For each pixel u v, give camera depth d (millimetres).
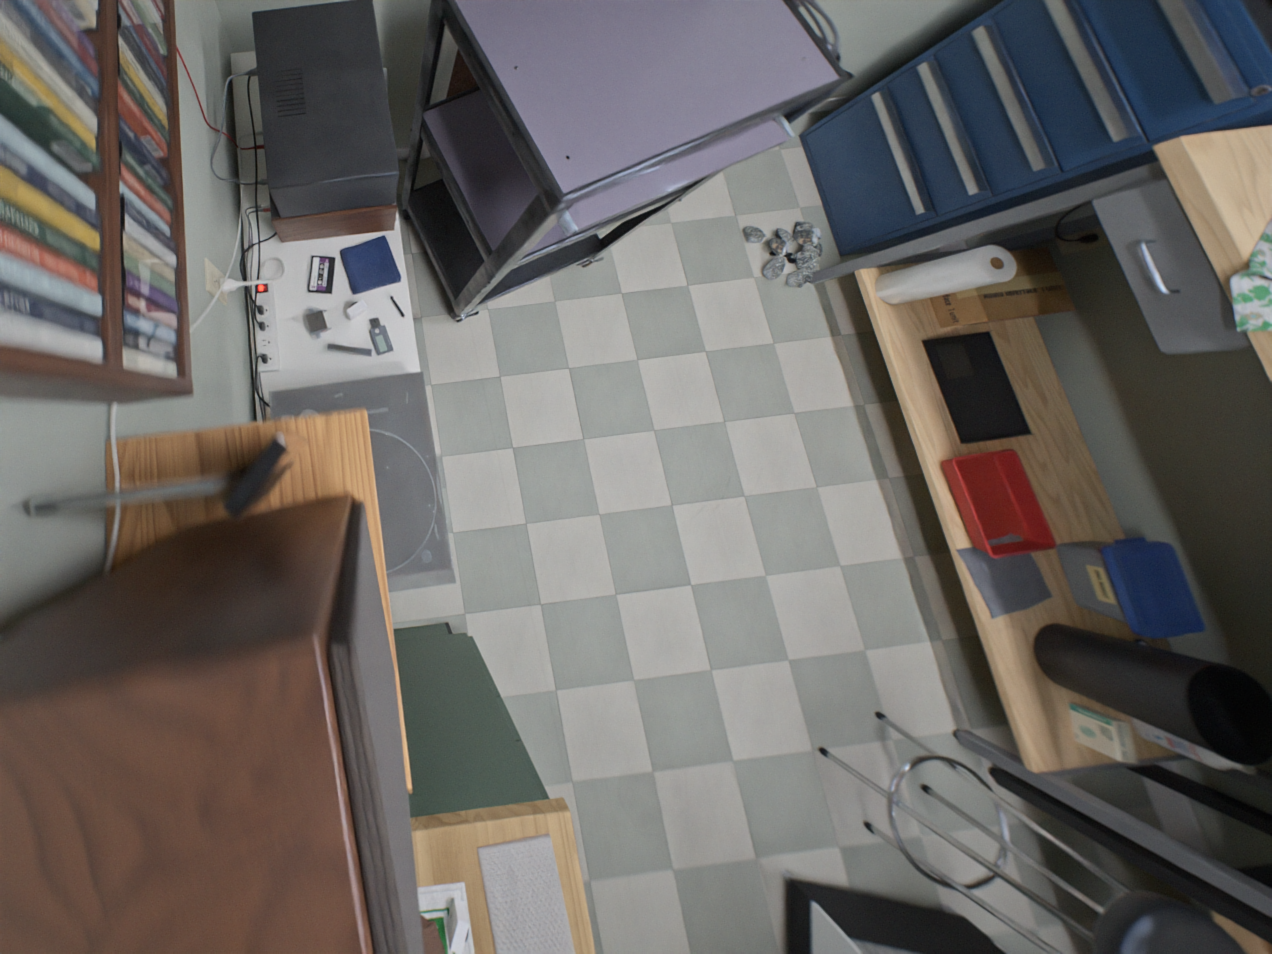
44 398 349
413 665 1364
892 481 1688
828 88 819
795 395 1753
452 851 818
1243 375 1251
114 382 331
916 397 1550
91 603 234
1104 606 1359
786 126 906
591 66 837
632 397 1759
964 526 1470
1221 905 1095
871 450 1710
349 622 171
